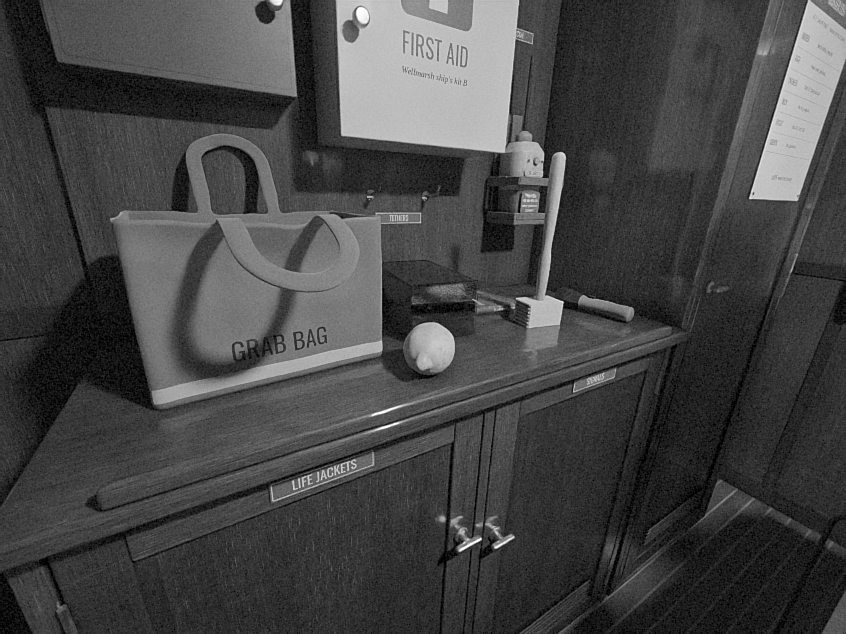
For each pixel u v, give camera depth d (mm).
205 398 451
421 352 490
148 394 461
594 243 904
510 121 903
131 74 497
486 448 544
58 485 317
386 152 777
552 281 1032
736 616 1055
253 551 398
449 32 630
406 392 480
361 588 503
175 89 566
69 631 315
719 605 1082
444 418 452
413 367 507
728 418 1115
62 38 454
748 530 1334
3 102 504
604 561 919
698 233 710
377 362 564
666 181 746
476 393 471
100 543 312
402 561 530
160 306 400
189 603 377
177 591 367
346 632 513
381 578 518
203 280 420
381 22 571
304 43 647
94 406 432
